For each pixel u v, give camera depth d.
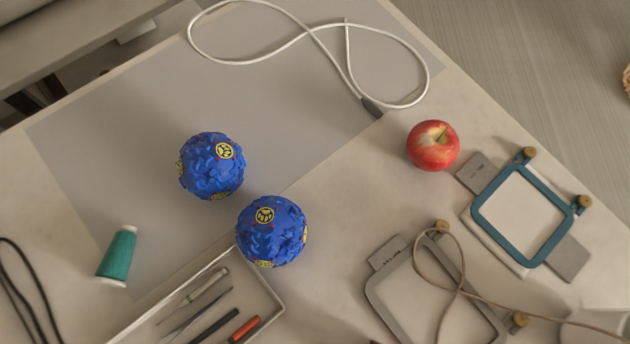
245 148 0.567
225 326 0.479
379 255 0.521
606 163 1.615
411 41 0.654
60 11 0.845
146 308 0.484
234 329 0.479
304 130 0.583
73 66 1.377
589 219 0.564
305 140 0.577
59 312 0.476
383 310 0.494
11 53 0.801
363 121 0.595
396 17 0.672
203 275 0.498
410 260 0.526
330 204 0.547
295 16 0.657
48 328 0.469
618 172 1.604
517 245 0.539
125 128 0.565
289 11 0.660
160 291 0.492
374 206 0.550
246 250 0.457
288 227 0.450
